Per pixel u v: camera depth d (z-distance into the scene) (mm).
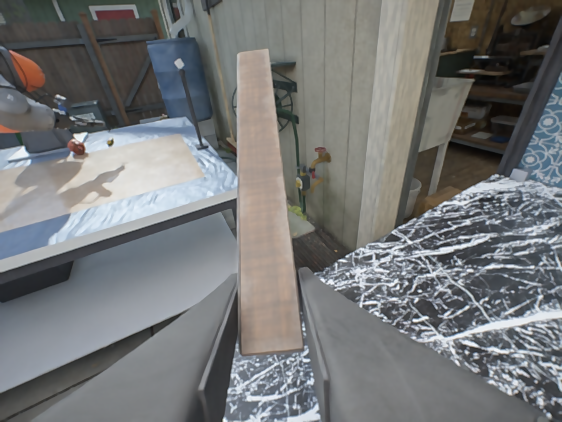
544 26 2076
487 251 439
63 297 1153
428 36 874
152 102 5039
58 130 1388
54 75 4211
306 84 1407
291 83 1531
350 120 1192
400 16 811
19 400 1020
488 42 2606
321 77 1276
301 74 1418
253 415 272
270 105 145
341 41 1085
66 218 771
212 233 1460
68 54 4180
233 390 294
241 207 111
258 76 161
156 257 1327
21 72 1191
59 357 918
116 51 4446
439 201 1506
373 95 1004
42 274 1176
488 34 2585
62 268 1227
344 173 1364
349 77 1111
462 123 2735
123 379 52
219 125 3476
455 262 425
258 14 1618
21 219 788
